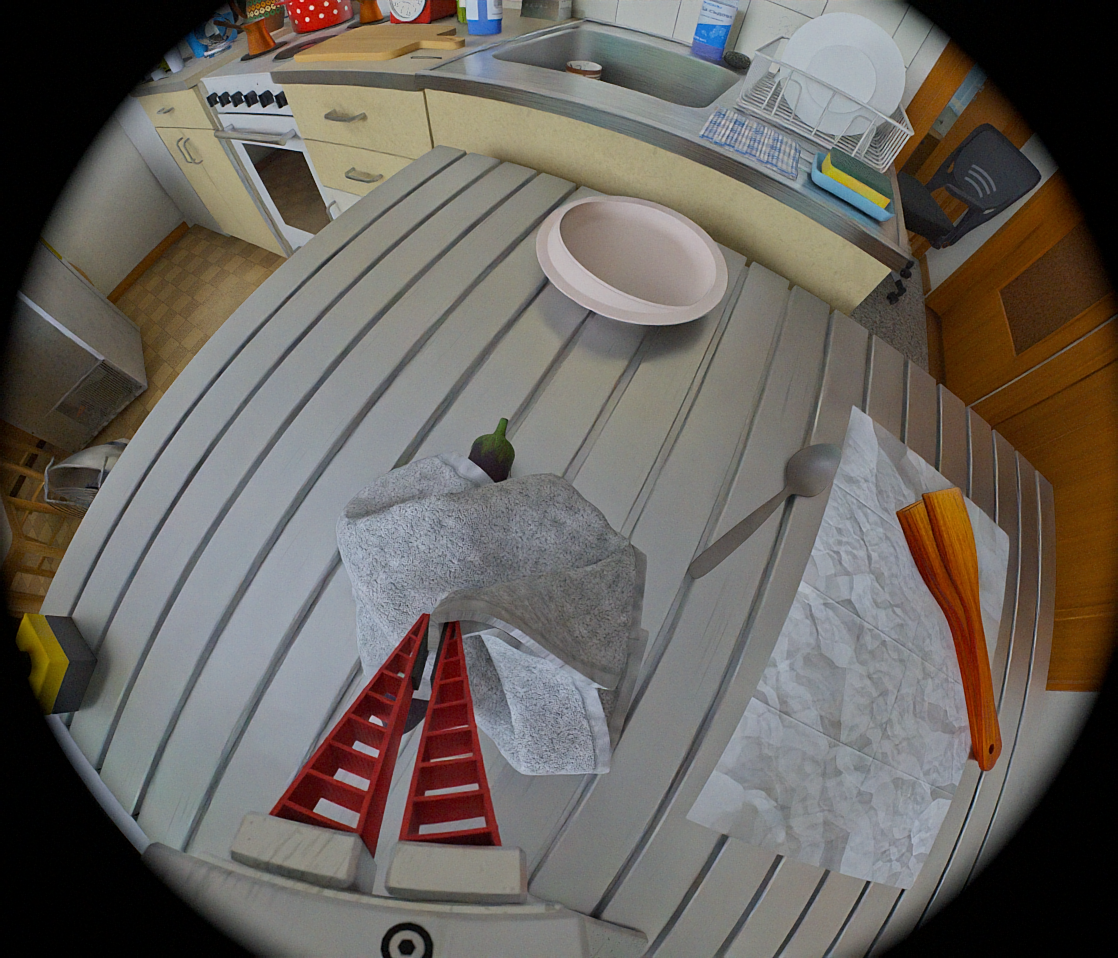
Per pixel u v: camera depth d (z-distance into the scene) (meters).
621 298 0.318
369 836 0.062
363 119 0.553
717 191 0.436
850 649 0.269
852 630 0.275
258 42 0.547
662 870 0.204
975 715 0.240
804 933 0.179
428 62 0.451
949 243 1.249
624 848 0.210
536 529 0.249
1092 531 0.463
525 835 0.210
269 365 0.316
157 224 1.268
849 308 0.469
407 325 0.340
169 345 1.186
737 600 0.279
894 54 0.276
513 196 0.420
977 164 1.060
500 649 0.212
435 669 0.114
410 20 0.555
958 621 0.268
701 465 0.315
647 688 0.253
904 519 0.311
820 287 0.471
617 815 0.219
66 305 0.716
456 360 0.330
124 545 0.243
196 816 0.181
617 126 0.407
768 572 0.295
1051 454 0.645
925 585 0.293
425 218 0.401
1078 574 0.466
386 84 0.457
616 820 0.218
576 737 0.212
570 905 0.191
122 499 0.256
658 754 0.236
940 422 0.365
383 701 0.096
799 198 0.375
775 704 0.252
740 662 0.263
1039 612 0.290
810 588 0.285
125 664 0.209
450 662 0.117
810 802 0.224
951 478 0.338
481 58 0.464
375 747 0.090
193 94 0.578
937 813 0.214
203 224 1.343
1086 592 0.431
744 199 0.427
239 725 0.215
